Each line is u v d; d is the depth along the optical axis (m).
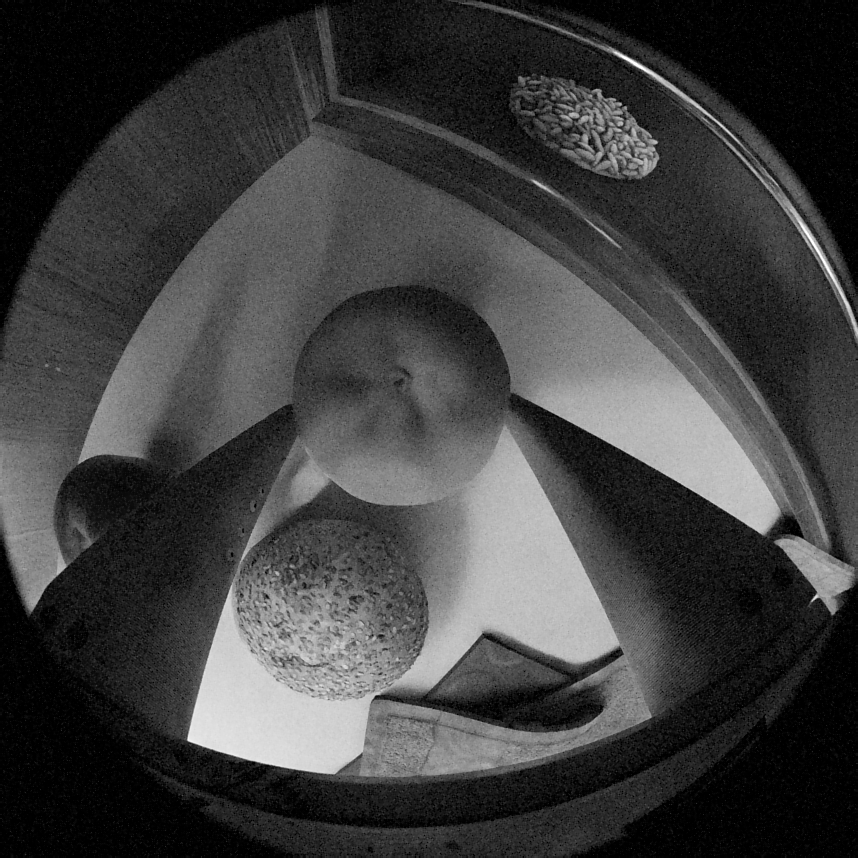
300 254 0.125
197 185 0.095
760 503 0.140
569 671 0.127
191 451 0.119
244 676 0.116
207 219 0.116
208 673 0.114
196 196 0.099
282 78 0.078
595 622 0.129
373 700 0.115
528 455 0.085
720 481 0.137
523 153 0.084
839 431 0.139
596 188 0.089
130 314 0.108
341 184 0.128
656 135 0.132
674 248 0.090
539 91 0.103
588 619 0.129
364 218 0.128
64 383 0.085
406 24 0.085
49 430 0.083
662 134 0.133
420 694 0.122
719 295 0.091
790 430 0.090
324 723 0.118
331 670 0.085
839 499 0.138
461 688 0.120
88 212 0.053
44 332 0.062
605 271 0.102
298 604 0.086
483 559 0.126
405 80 0.120
